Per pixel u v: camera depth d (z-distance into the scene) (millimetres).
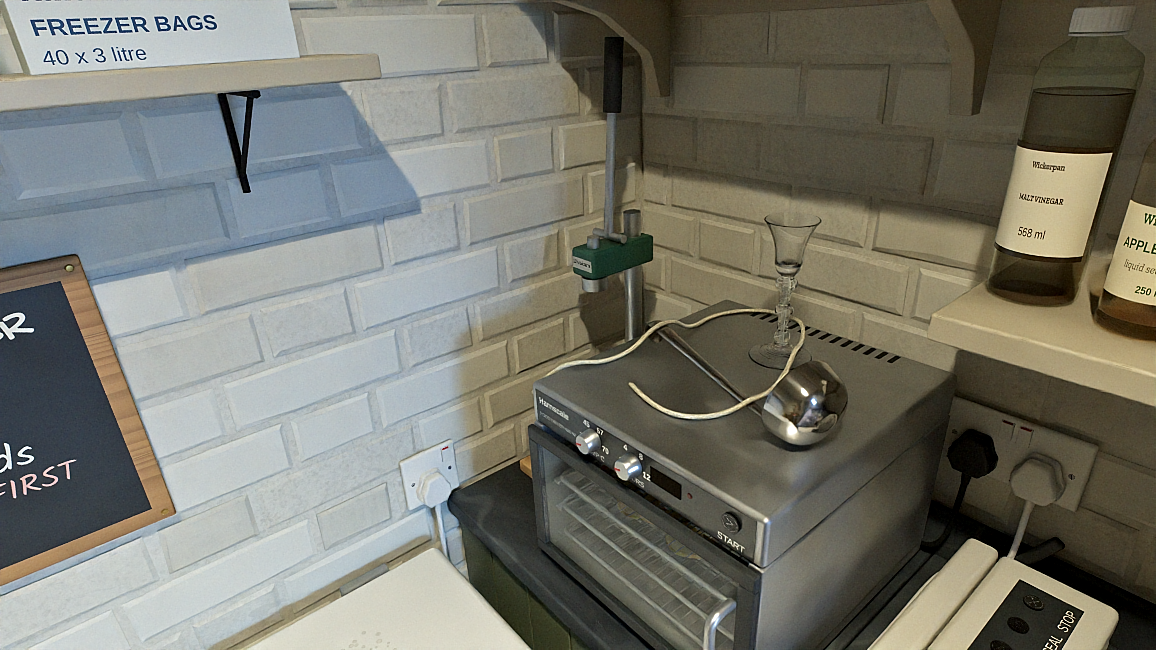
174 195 666
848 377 743
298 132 724
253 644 880
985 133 684
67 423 654
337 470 881
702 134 966
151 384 704
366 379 867
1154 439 648
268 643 834
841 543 658
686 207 1030
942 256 751
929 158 733
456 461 1009
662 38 914
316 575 909
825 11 770
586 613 794
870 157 781
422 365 922
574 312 1081
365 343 851
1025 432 727
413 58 780
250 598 857
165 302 689
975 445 755
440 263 889
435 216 861
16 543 656
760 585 567
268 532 847
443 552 1017
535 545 903
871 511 687
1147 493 666
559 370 794
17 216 594
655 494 645
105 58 510
